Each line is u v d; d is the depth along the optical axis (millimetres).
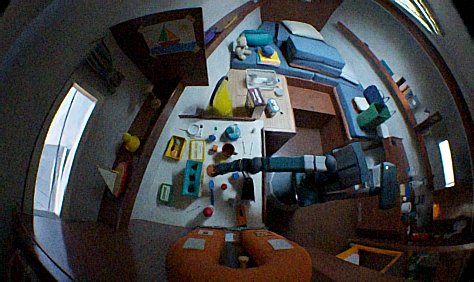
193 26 412
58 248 130
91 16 247
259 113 1187
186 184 790
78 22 212
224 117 1037
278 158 656
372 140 1270
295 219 1521
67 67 256
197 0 694
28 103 143
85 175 415
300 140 1857
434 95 494
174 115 988
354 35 1208
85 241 241
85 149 409
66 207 310
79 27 227
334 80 1429
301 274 157
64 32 181
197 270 172
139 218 788
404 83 879
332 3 1230
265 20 1830
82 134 383
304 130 1911
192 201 867
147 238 469
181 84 687
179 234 624
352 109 1294
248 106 1208
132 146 553
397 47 781
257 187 915
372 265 901
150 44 461
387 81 1119
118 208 497
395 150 1034
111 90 450
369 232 1243
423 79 591
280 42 1464
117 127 553
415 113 826
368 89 1265
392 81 969
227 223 833
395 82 1001
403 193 832
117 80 467
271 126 1267
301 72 1416
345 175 729
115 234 399
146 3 429
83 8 195
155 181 893
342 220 1505
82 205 393
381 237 1008
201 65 597
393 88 990
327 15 1466
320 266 818
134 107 623
